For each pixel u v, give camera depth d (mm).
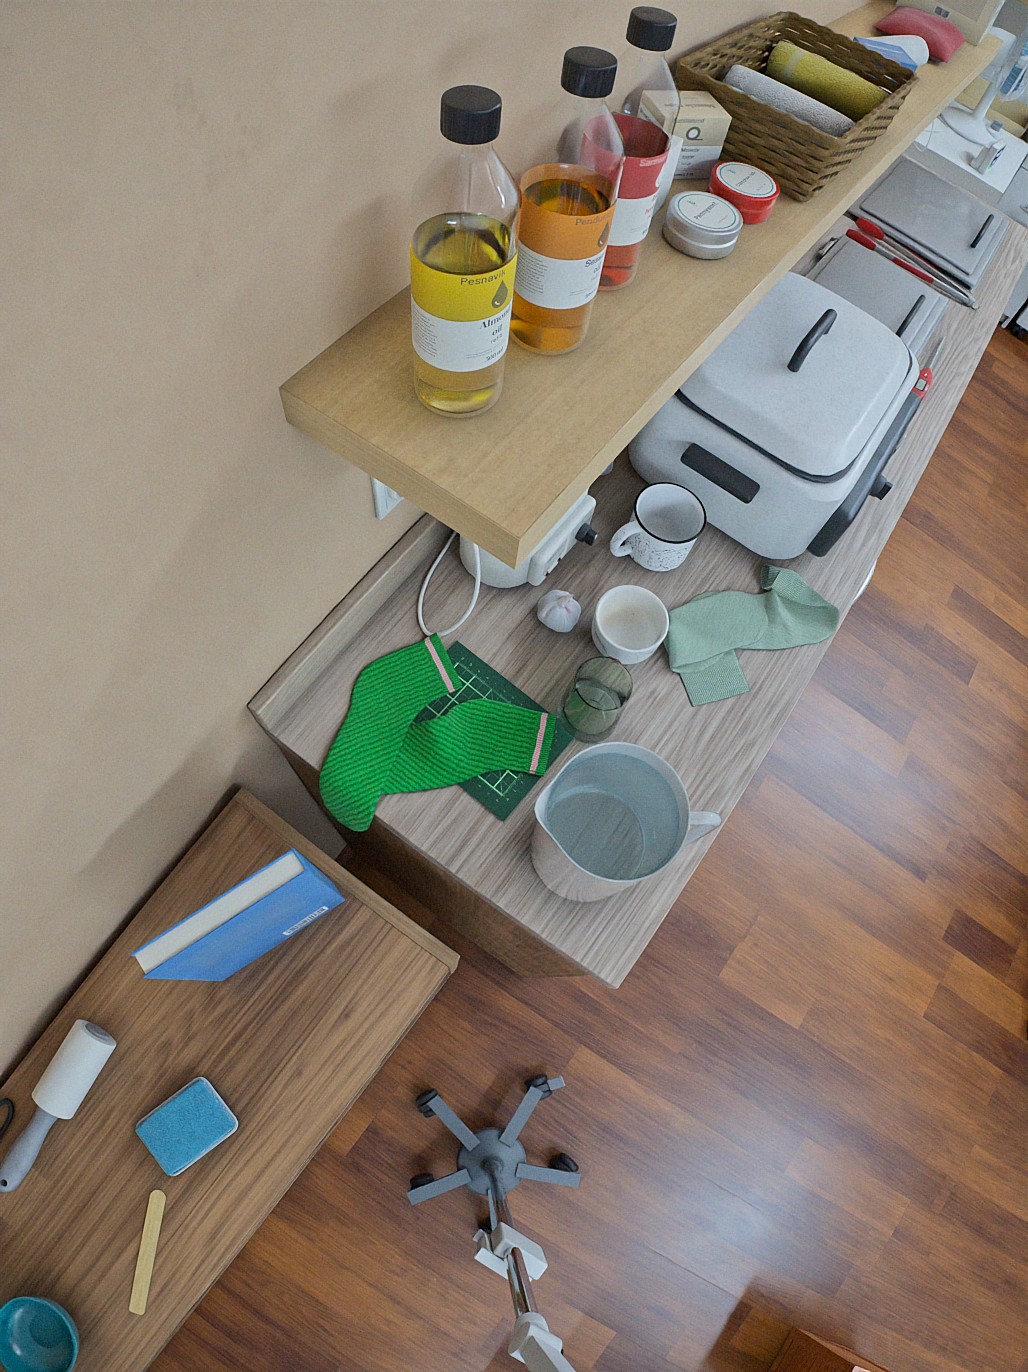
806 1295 1399
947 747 1916
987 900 1777
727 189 632
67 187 283
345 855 1587
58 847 616
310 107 369
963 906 1764
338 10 331
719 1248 1426
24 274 294
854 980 1671
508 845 838
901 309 1220
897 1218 1477
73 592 463
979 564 2153
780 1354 1336
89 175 288
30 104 240
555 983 1601
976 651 2037
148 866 806
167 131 307
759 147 660
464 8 401
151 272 360
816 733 1883
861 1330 1375
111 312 355
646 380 565
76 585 462
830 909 1726
